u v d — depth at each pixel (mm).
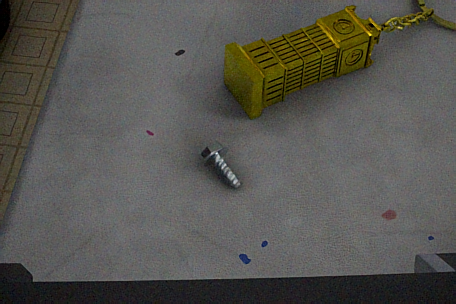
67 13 1365
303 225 259
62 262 248
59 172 267
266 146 277
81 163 270
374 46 305
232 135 279
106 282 86
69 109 282
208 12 312
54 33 1338
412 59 302
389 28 299
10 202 262
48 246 251
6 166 1184
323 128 282
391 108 288
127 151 273
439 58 303
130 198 263
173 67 295
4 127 1224
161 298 82
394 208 264
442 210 264
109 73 292
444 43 307
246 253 253
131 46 300
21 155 1196
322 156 275
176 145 275
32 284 86
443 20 311
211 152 265
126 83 290
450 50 305
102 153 272
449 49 306
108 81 290
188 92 289
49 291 84
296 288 84
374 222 261
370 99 290
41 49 1317
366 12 315
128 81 291
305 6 316
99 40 301
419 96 292
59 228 255
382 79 296
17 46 1319
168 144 276
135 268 248
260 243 255
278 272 250
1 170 1179
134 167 270
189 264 250
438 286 83
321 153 276
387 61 301
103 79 291
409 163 275
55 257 249
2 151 1199
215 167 267
